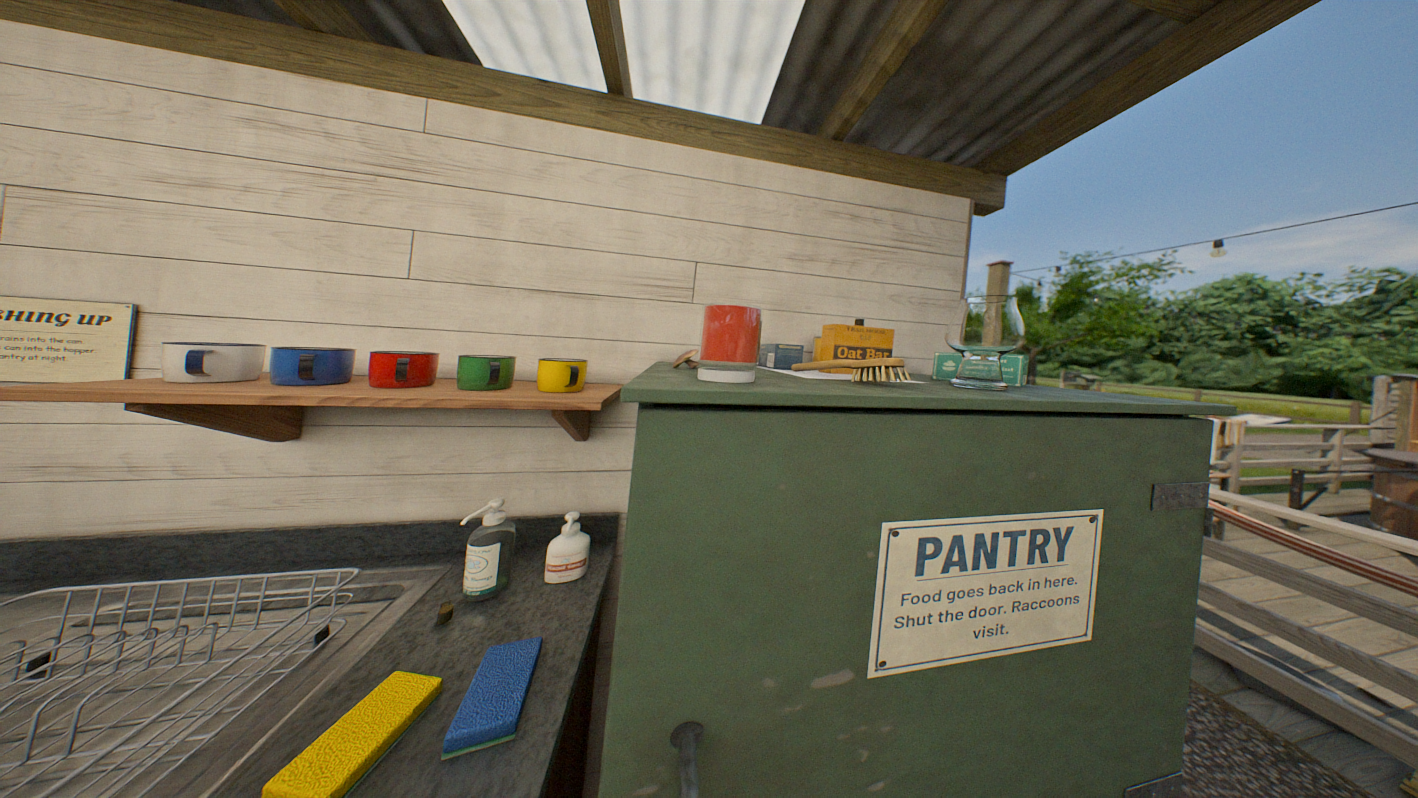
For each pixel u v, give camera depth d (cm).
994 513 33.4
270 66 60.9
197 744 33.8
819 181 82.5
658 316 74.8
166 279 57.2
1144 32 65.7
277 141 60.1
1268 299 3367.9
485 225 67.3
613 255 72.6
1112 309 1444.4
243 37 60.0
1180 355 3677.9
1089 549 36.2
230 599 51.5
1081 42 68.9
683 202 75.6
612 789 26.0
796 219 81.4
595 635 67.4
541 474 70.3
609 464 73.1
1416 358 2271.3
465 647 45.7
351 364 53.2
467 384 52.4
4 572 52.5
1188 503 39.2
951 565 32.4
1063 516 35.3
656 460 26.3
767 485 28.3
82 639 44.0
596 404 49.8
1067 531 35.5
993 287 215.7
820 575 29.5
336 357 50.8
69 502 55.2
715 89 84.3
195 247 57.9
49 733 33.9
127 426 56.5
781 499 28.6
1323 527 94.8
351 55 63.4
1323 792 85.1
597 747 73.6
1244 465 294.7
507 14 67.7
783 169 80.5
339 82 61.8
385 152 63.5
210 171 58.2
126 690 38.3
